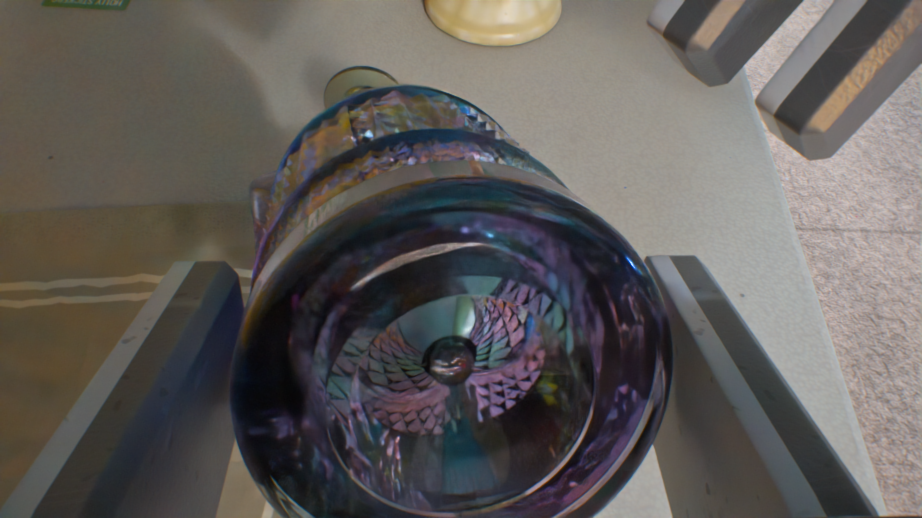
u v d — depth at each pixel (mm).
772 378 85
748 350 90
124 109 403
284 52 436
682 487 98
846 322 1228
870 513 67
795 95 95
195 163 380
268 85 418
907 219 1368
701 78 115
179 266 110
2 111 399
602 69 435
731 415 81
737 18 102
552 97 419
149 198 365
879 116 1536
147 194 367
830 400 311
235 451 288
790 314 336
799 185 1412
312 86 419
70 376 305
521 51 443
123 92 411
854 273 1290
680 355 98
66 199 363
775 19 112
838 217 1366
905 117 1536
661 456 108
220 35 443
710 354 90
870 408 1135
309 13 459
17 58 425
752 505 76
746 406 81
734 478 80
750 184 383
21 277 334
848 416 306
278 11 459
